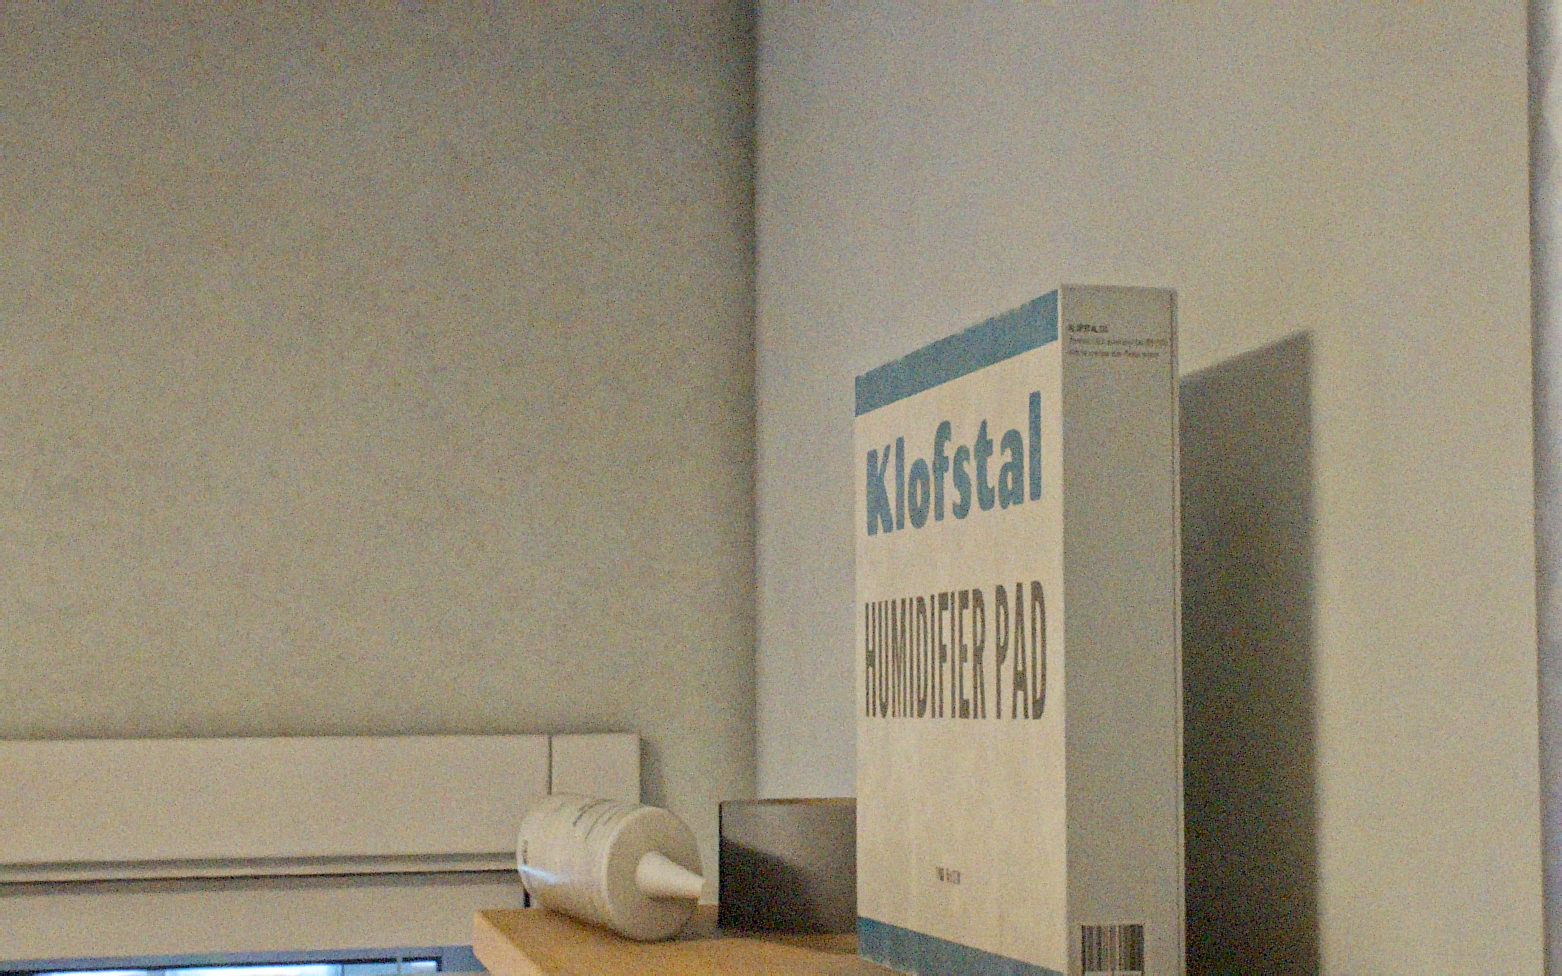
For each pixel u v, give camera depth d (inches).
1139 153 44.30
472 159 76.59
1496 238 31.66
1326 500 36.54
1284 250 38.08
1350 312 35.79
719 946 48.12
